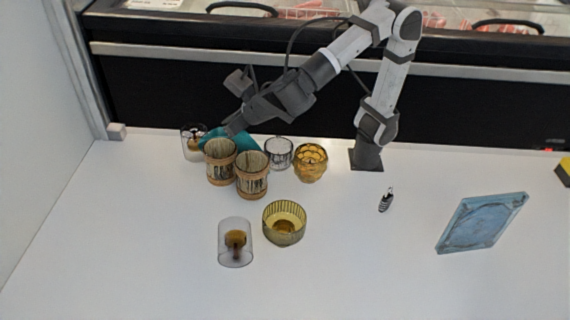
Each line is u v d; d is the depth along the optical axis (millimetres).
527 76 1435
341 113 1644
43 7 786
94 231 815
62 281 727
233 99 1618
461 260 805
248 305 709
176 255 781
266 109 733
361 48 706
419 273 777
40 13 777
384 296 736
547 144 1713
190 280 741
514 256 819
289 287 740
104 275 740
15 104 719
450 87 1534
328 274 765
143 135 1059
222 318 689
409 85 1536
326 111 1640
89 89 921
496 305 733
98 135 1025
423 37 1385
